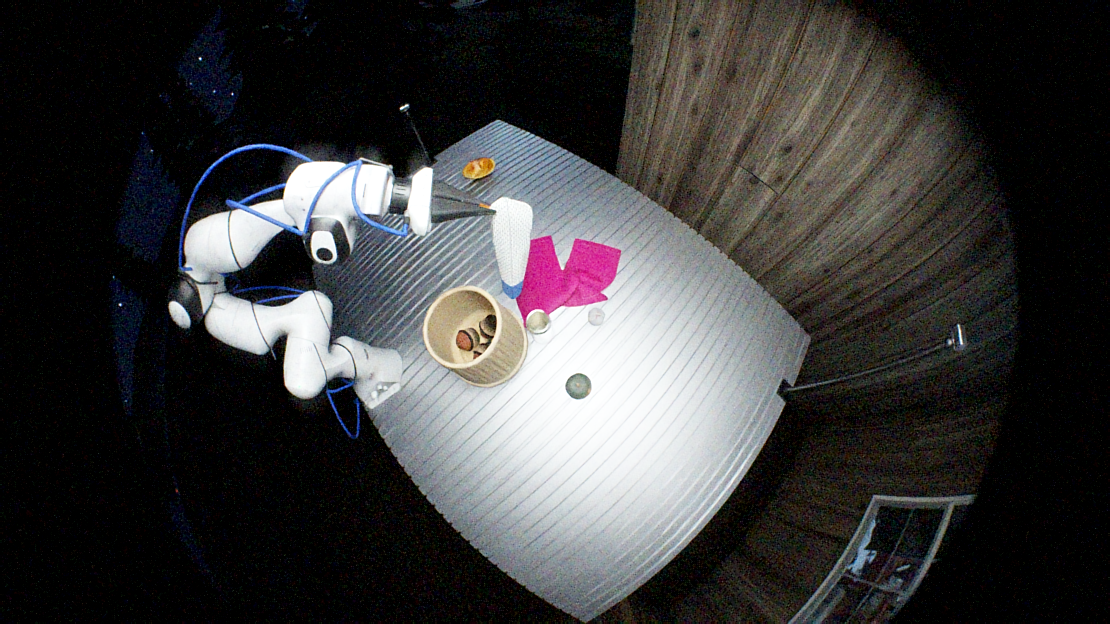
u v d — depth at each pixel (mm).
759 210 791
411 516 1172
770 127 531
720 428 623
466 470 597
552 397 691
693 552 1046
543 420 656
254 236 215
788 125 476
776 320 742
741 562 827
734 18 321
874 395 639
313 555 786
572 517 545
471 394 683
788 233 740
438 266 847
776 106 461
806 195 583
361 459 1307
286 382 317
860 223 451
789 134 494
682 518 522
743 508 1138
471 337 670
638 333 743
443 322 615
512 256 531
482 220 919
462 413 662
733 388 665
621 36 5099
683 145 849
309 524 949
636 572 456
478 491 573
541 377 701
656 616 723
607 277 800
